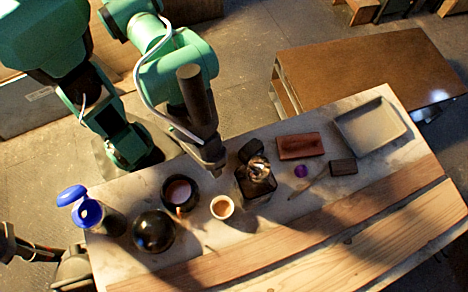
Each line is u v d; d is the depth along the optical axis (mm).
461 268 1491
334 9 2464
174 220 796
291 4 2465
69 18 607
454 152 1853
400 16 2487
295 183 852
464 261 1510
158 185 840
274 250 748
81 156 1784
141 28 490
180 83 378
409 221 781
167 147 1644
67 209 1625
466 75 2196
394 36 1734
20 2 513
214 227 791
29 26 534
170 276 711
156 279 705
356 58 1625
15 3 511
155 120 1911
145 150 1181
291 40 2257
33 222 1574
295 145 887
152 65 396
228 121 1918
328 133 927
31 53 583
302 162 881
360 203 807
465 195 1707
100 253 744
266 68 2120
